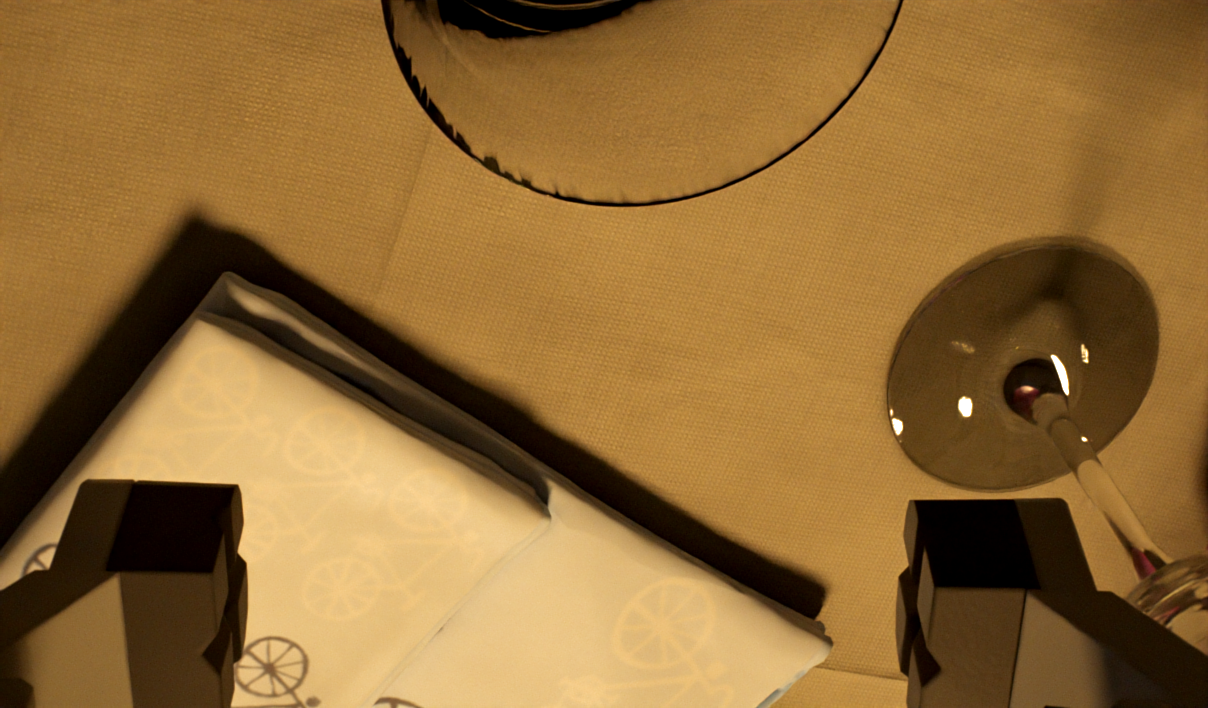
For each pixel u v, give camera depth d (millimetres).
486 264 506
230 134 476
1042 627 191
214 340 481
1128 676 182
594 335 522
